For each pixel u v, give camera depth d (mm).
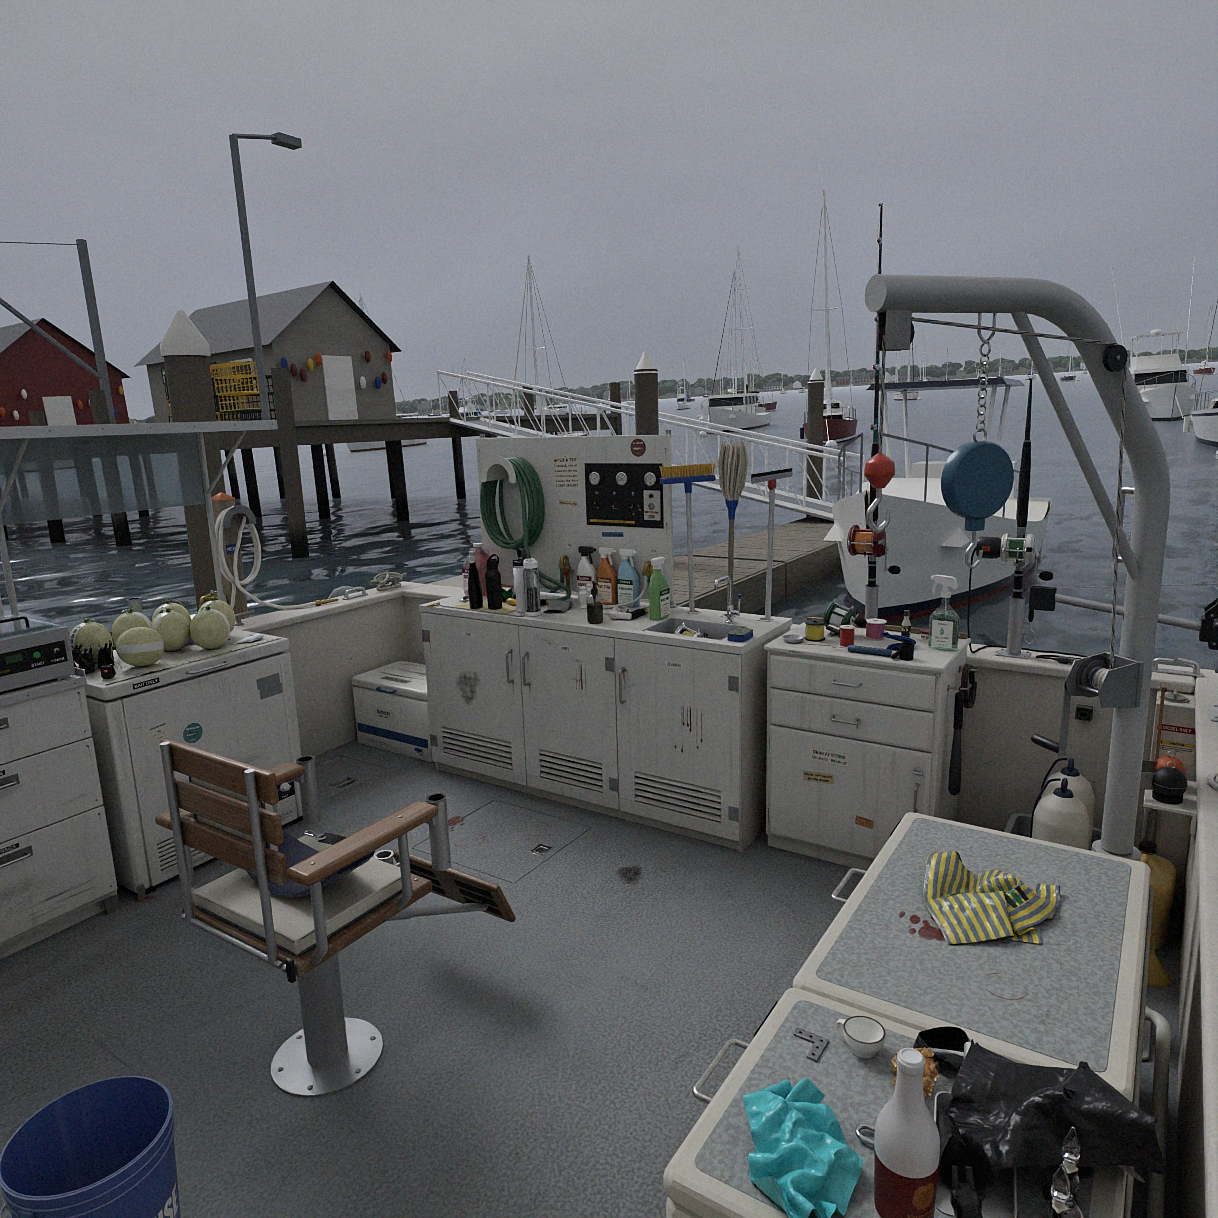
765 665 3482
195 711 3364
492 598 3996
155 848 3278
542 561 4303
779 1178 1248
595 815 3816
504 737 4034
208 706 3408
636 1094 2242
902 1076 1114
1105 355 1959
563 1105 2214
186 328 5804
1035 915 1858
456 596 4359
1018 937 1818
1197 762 2306
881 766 3128
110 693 3084
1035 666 3181
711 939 2891
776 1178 1260
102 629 3375
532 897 3180
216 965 2838
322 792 4149
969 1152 1231
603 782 3755
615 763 3698
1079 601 2761
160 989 2725
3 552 3216
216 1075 2355
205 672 3385
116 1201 1627
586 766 3806
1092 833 3013
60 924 3061
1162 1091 1999
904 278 1777
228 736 3494
